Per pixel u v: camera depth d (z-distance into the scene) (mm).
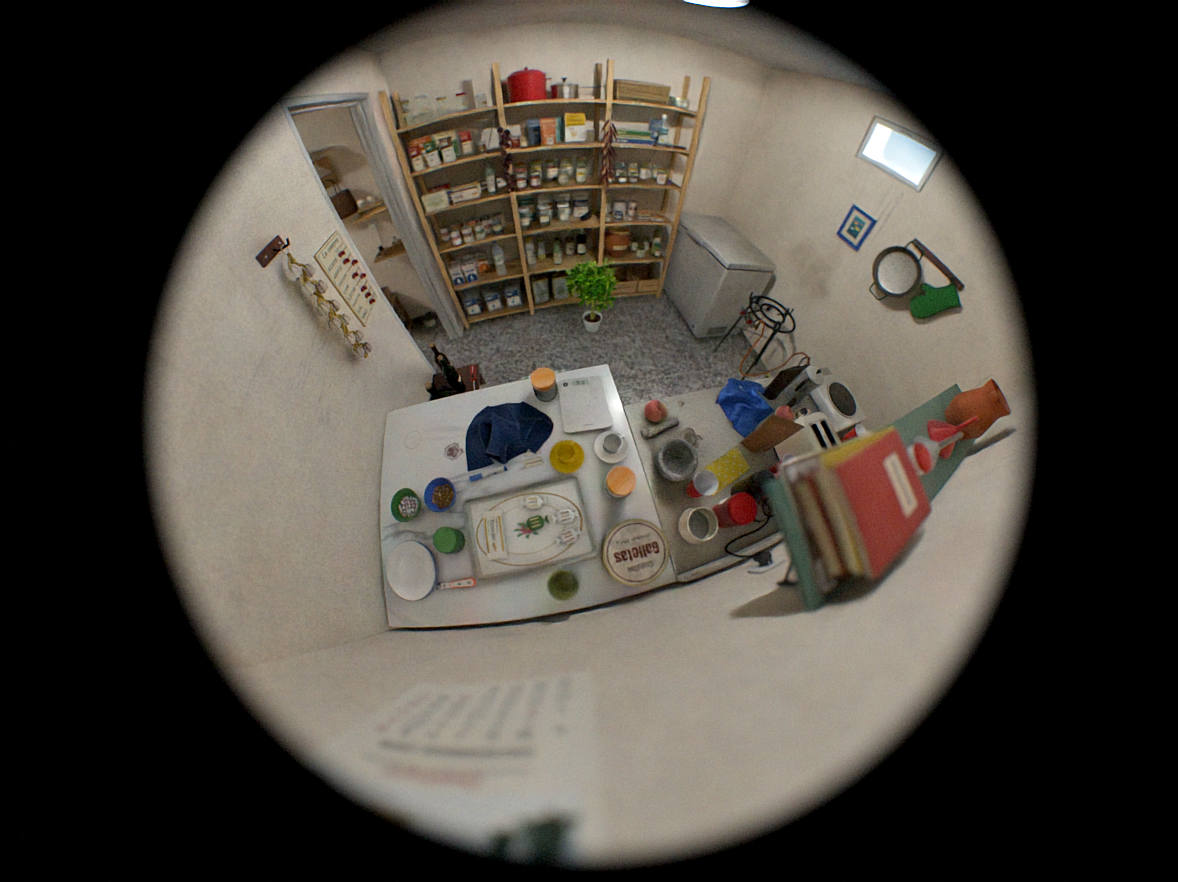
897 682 71
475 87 865
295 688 161
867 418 1298
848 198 932
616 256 2145
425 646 473
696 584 654
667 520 794
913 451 290
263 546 310
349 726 128
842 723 72
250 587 243
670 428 937
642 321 2437
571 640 458
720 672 210
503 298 2461
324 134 704
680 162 1588
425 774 88
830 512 263
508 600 676
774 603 330
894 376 1049
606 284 1835
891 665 88
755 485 685
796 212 1357
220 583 181
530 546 750
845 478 252
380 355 970
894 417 1090
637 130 1203
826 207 1111
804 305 1626
